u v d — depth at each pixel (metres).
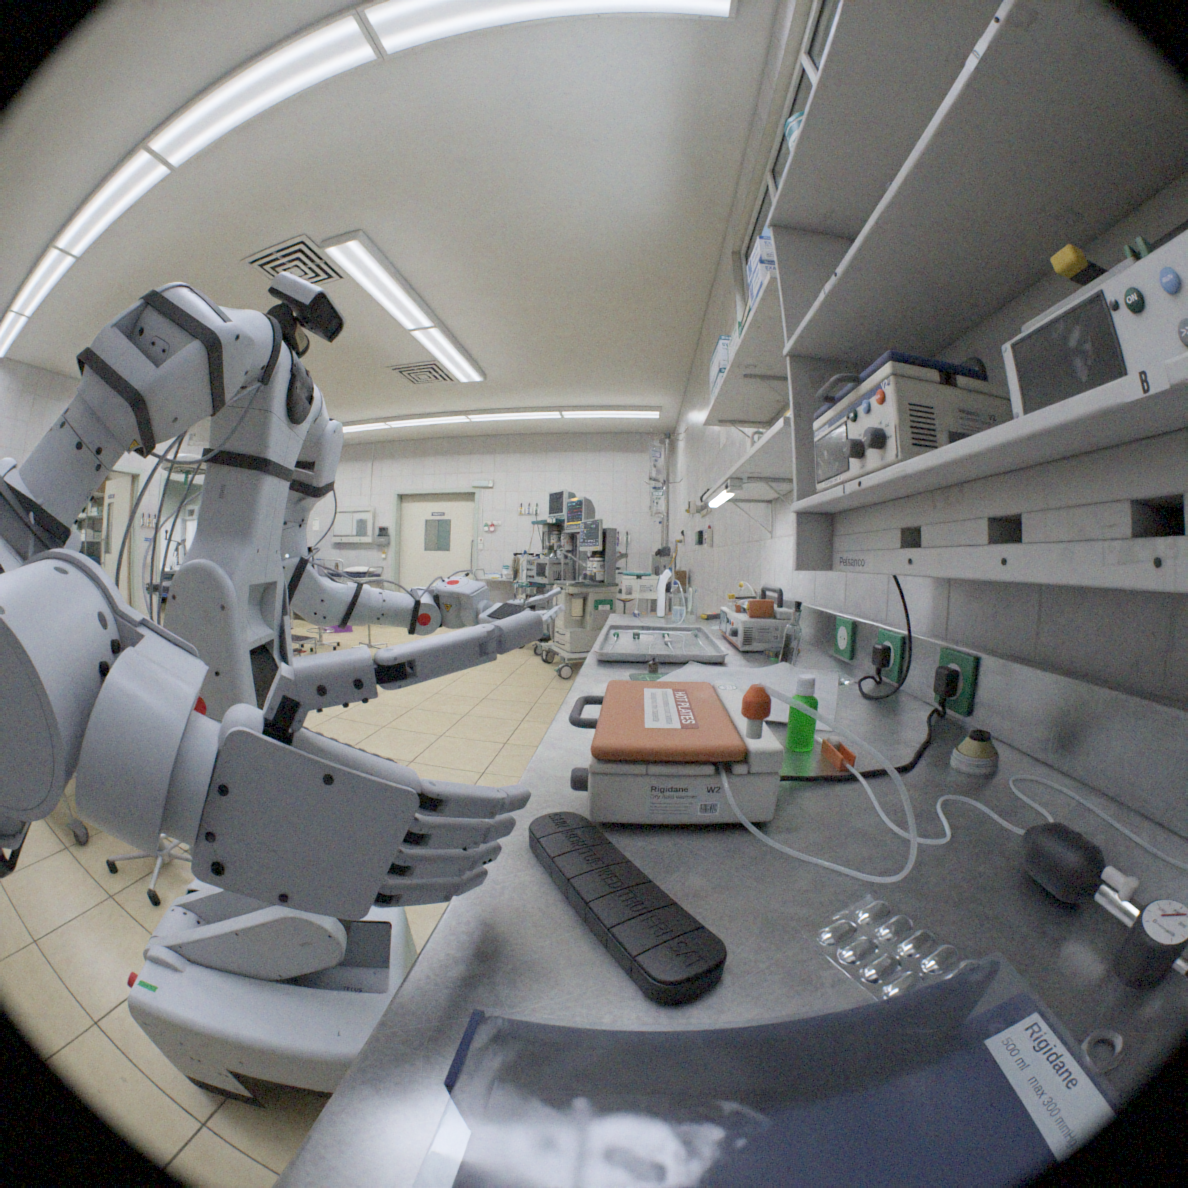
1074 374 0.166
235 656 0.436
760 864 0.267
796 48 0.761
